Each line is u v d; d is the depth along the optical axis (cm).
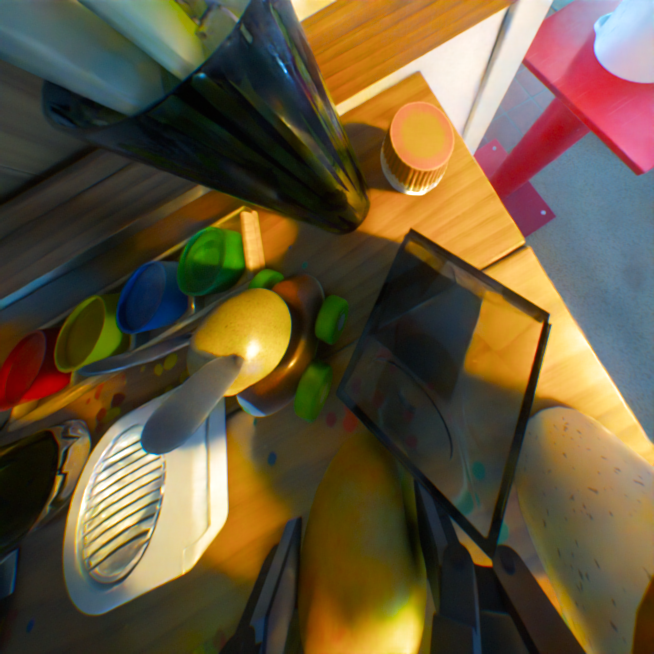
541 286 14.6
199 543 11.9
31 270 15.7
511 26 22.9
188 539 11.9
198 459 13.2
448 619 5.3
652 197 92.6
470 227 16.7
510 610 5.8
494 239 16.1
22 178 12.4
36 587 14.5
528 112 116.2
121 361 7.7
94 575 12.3
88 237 15.7
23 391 16.2
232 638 5.9
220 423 15.0
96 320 17.4
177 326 16.5
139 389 17.5
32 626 13.9
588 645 6.8
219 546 13.4
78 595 12.0
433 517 8.3
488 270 15.6
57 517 15.7
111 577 12.1
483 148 113.1
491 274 15.4
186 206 22.8
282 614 7.2
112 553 13.0
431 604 10.3
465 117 37.4
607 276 86.7
